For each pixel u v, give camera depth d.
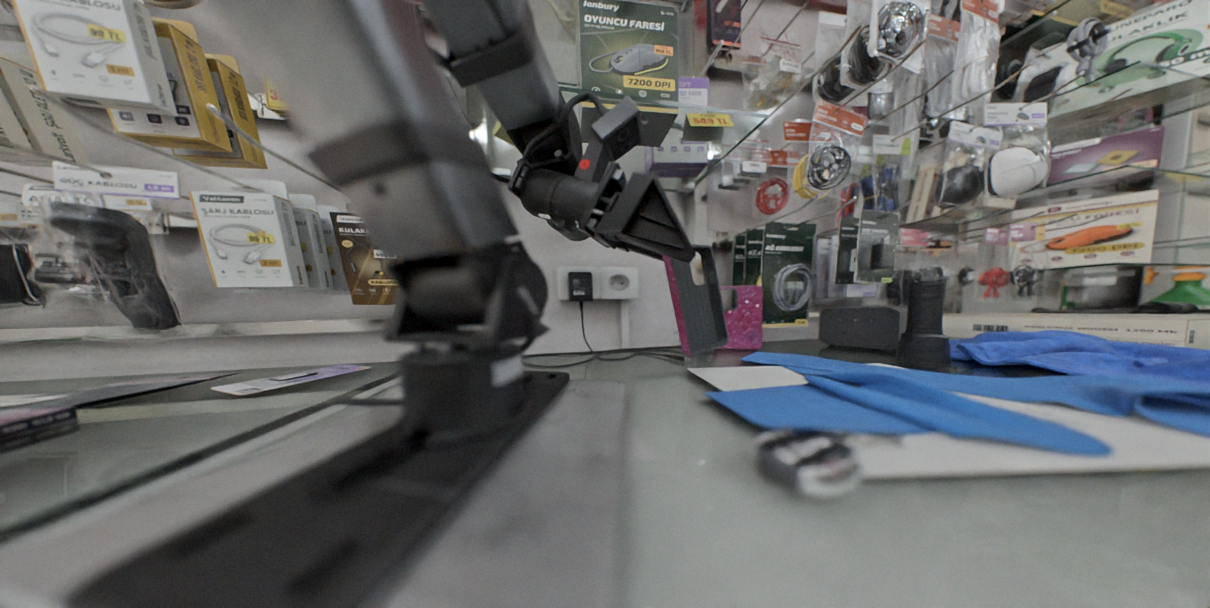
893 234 0.356
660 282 0.465
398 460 0.098
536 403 0.149
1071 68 0.492
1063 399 0.155
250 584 0.052
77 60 0.196
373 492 0.078
